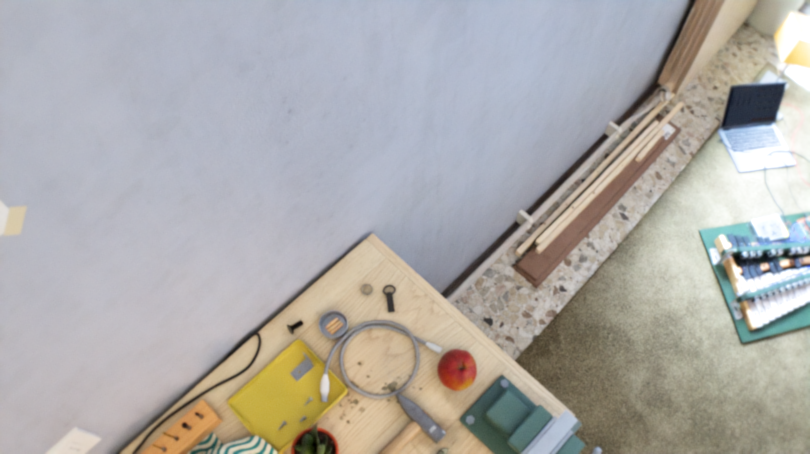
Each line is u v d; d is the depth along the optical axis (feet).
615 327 6.309
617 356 6.153
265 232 2.820
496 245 6.626
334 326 3.368
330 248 3.494
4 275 1.720
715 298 6.445
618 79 6.079
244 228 2.658
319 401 3.181
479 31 3.081
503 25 3.241
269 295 3.295
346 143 2.842
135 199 1.997
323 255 3.485
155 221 2.156
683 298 6.456
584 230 6.873
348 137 2.819
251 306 3.216
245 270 2.912
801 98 7.940
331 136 2.701
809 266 6.544
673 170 7.348
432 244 4.941
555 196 6.665
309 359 3.160
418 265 5.037
